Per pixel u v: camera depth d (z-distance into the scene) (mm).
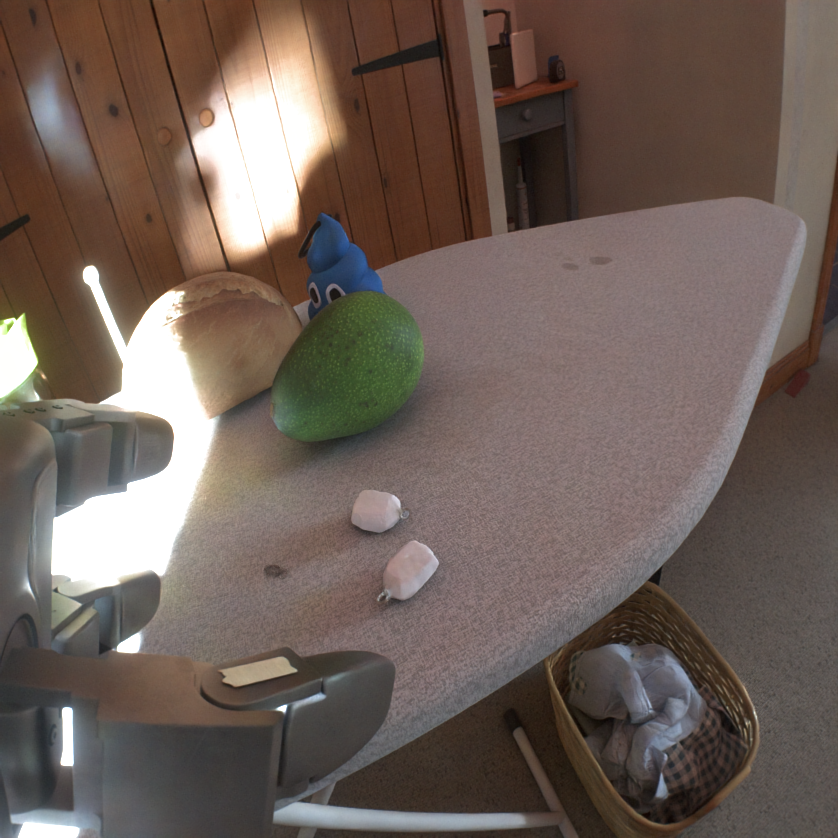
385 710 131
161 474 332
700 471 232
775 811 731
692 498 225
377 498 254
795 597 1012
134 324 1235
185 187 1156
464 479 266
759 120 1112
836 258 2015
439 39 1231
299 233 1319
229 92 1107
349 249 387
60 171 1015
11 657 77
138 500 317
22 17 845
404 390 291
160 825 79
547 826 845
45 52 898
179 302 337
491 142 1415
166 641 228
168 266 1215
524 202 2215
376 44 1189
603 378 300
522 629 200
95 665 85
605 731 842
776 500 1216
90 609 158
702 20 1158
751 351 285
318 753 106
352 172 1306
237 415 364
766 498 1231
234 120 1139
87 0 893
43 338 1144
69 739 195
